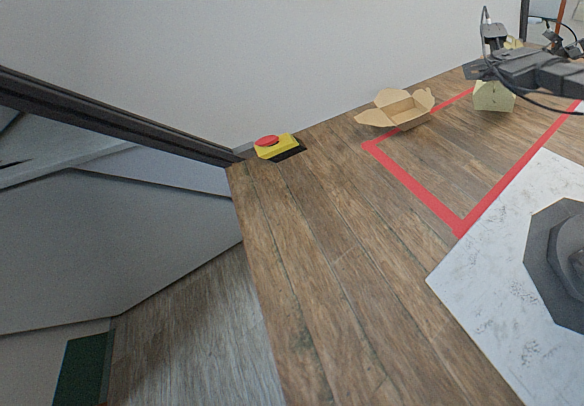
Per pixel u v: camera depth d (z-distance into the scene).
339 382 0.232
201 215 0.788
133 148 0.588
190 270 0.853
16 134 0.586
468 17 0.871
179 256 0.800
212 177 0.756
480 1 0.876
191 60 0.386
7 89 0.270
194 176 0.717
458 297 0.283
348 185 0.443
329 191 0.431
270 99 0.506
